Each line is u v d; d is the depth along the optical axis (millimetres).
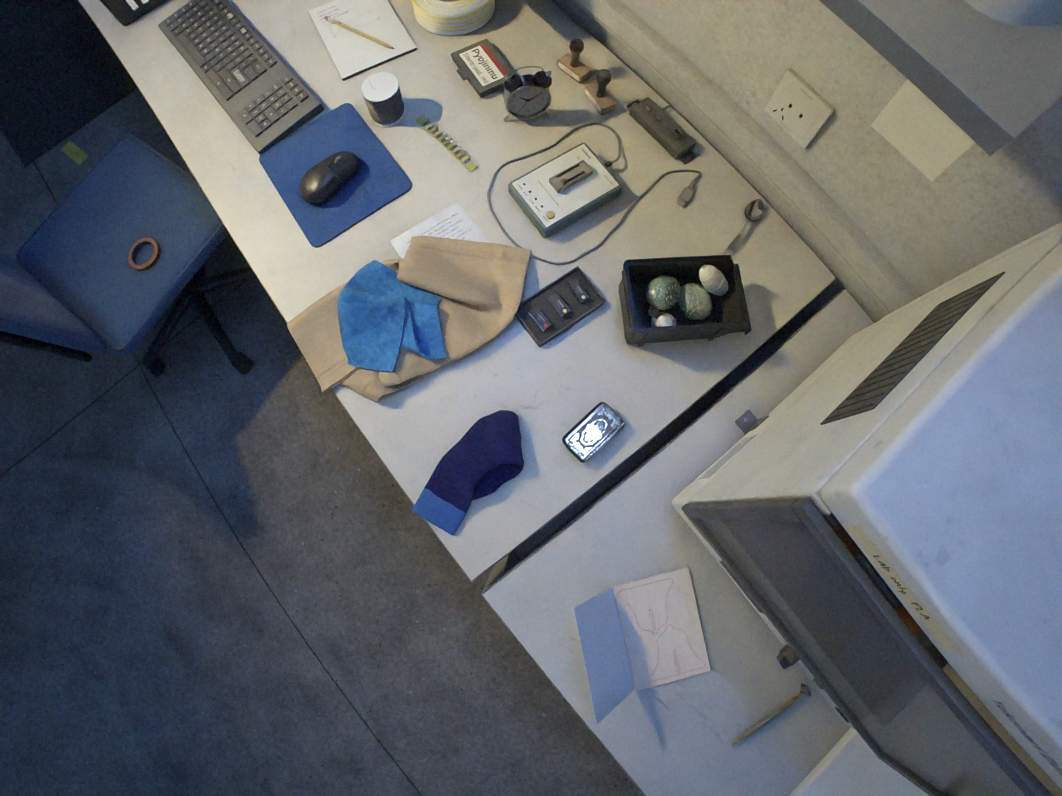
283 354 1590
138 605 1429
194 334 1606
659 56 829
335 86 920
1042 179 499
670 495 767
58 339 967
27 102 1811
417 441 784
